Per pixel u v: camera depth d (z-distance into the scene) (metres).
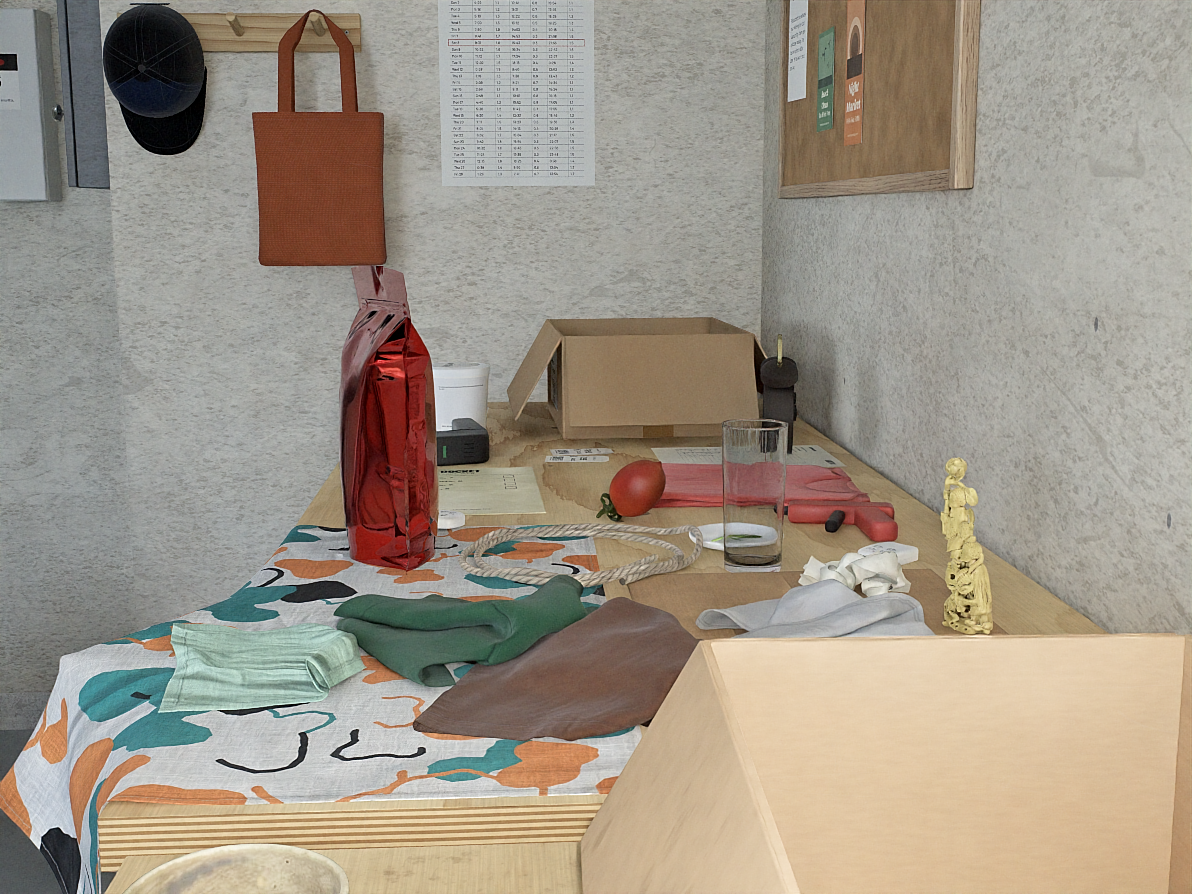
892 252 1.826
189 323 2.714
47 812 1.090
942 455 1.628
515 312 2.750
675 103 2.703
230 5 2.622
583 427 2.164
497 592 1.284
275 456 2.767
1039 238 1.322
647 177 2.722
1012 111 1.387
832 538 1.497
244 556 2.796
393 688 1.025
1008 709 0.652
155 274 2.695
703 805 0.516
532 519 1.597
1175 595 1.061
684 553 1.434
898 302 1.802
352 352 1.397
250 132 2.662
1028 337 1.353
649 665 0.973
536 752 0.903
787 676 0.646
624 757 0.894
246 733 0.938
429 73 2.665
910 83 1.686
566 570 1.364
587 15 2.663
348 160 2.572
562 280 2.745
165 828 0.814
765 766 0.653
